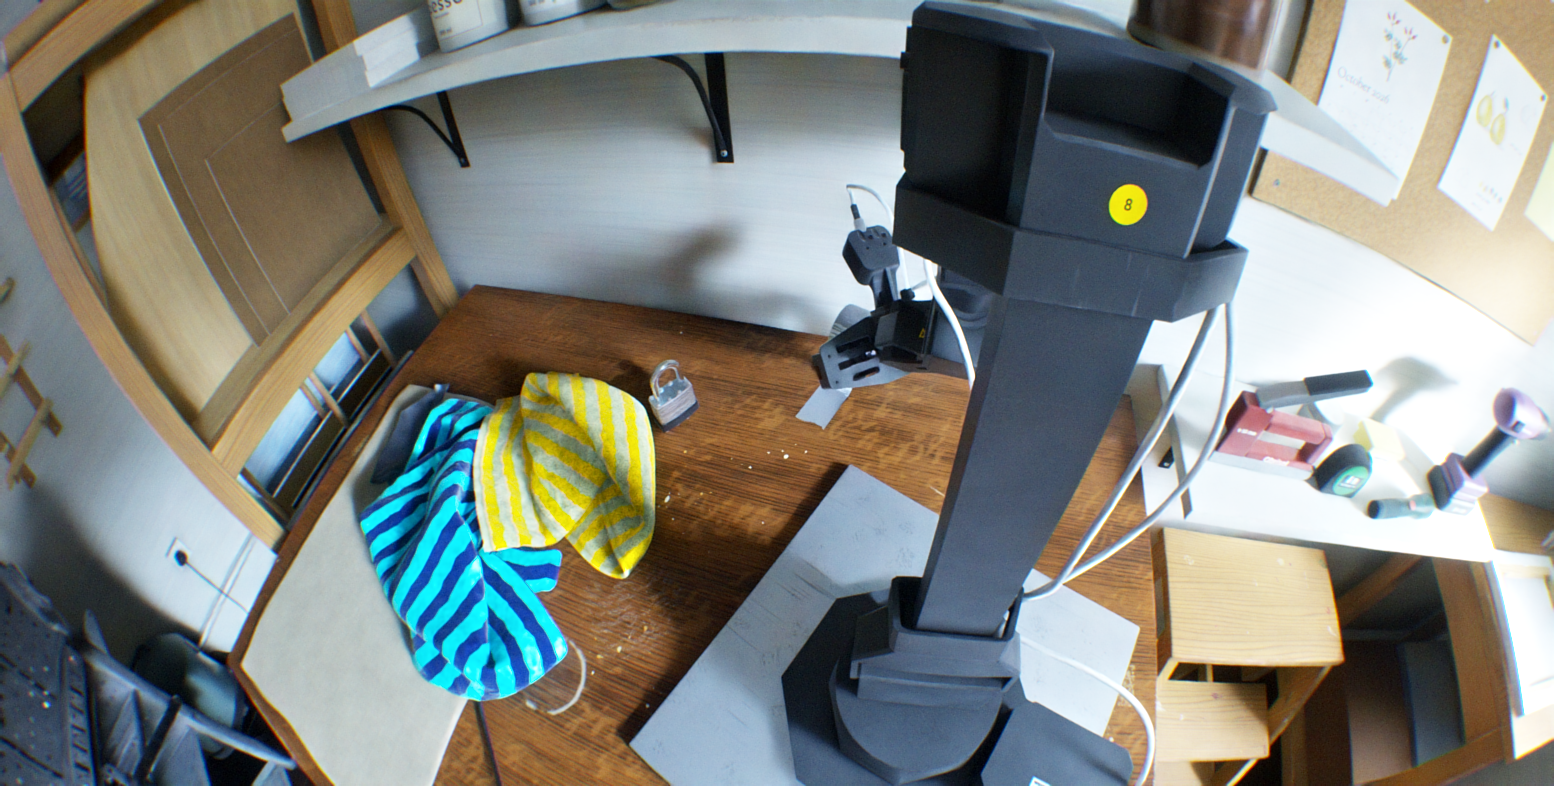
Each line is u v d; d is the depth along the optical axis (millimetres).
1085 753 319
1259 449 483
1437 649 686
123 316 263
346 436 776
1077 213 104
